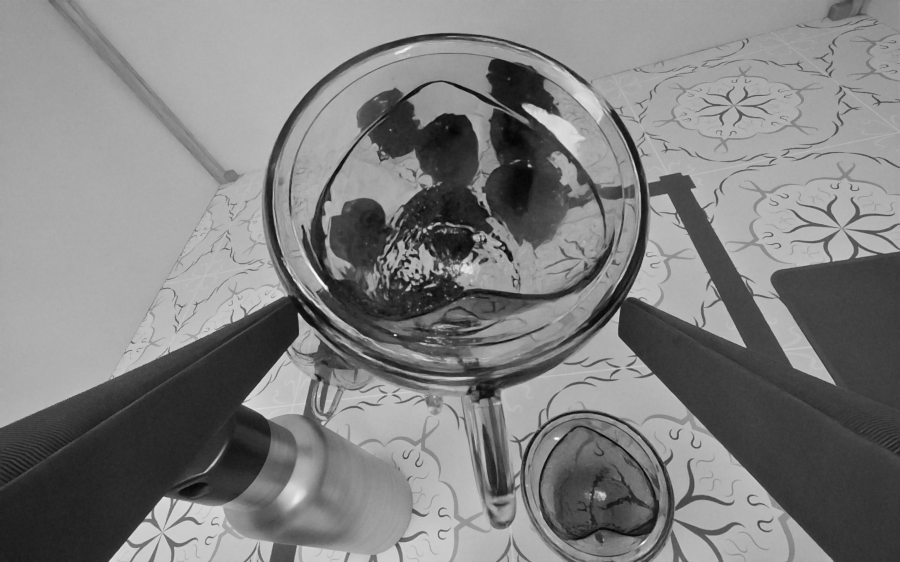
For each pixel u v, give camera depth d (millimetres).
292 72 671
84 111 596
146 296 639
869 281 354
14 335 473
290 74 674
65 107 571
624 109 606
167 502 420
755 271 392
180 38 630
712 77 593
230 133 763
